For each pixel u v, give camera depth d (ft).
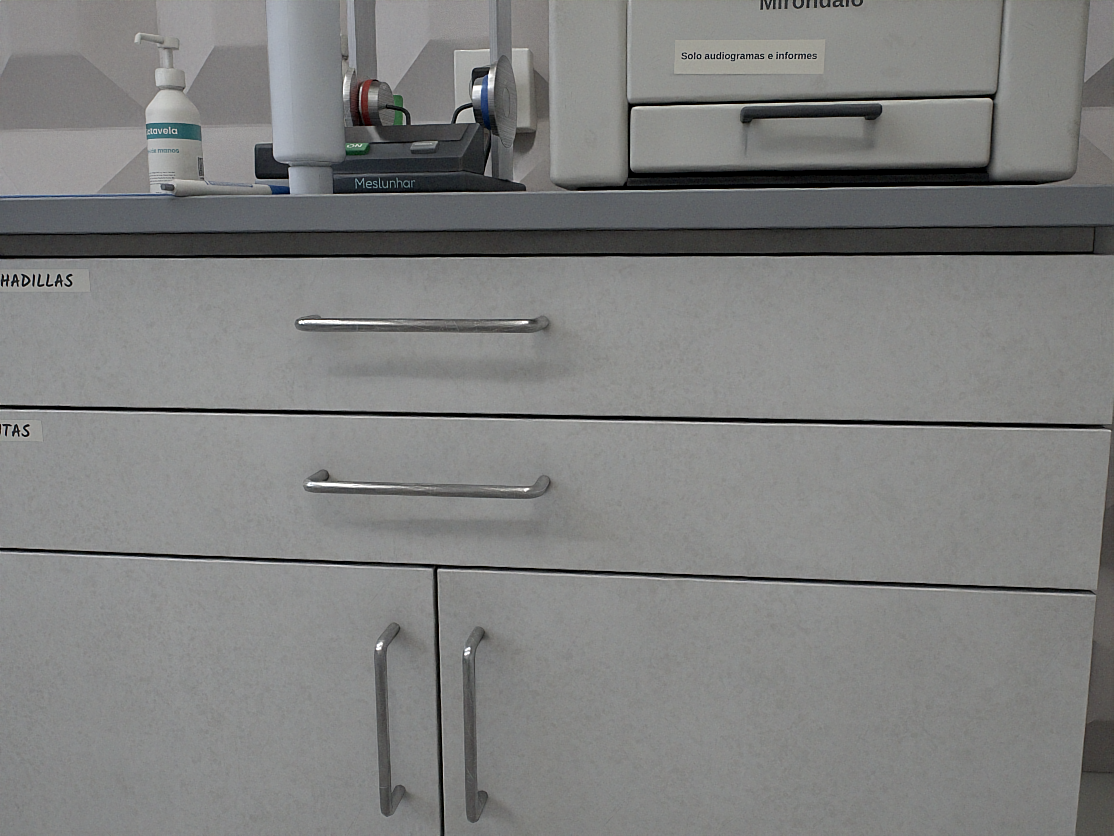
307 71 2.267
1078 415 2.151
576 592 2.372
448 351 2.315
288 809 2.576
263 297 2.354
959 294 2.142
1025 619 2.239
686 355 2.243
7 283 2.435
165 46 3.559
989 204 2.067
